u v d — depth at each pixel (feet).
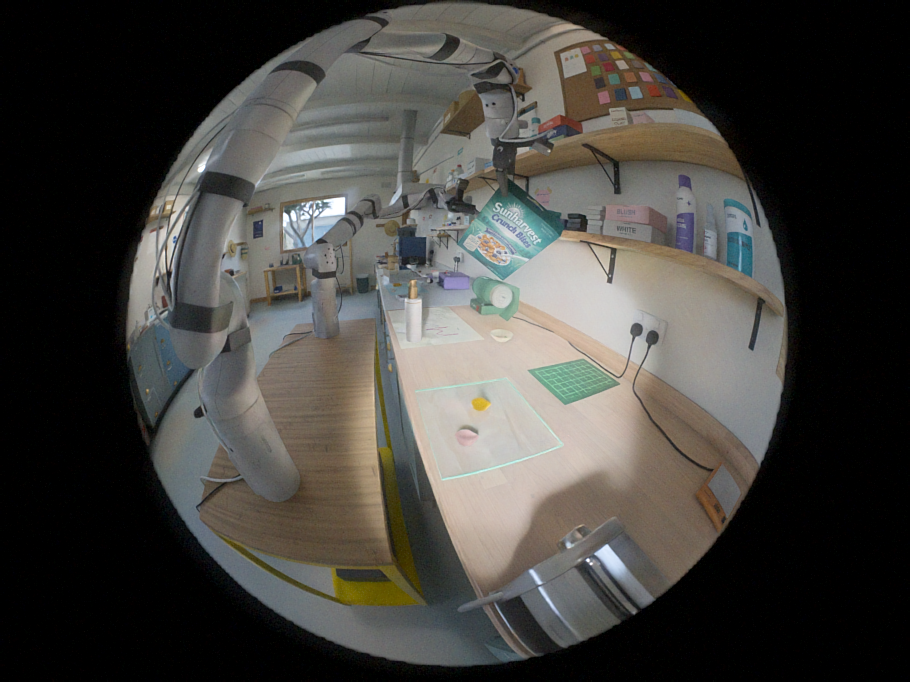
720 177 0.662
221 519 0.495
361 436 1.379
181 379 4.675
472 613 1.679
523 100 2.761
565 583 0.350
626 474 1.093
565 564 0.407
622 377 2.161
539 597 0.343
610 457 1.249
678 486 0.859
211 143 2.547
